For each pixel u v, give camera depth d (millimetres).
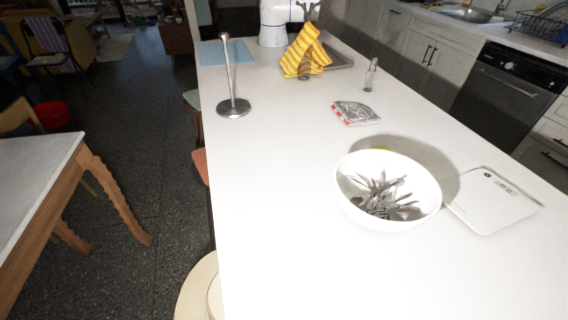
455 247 581
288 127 937
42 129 1455
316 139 882
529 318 474
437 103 2346
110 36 4736
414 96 1110
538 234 605
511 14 2129
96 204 1830
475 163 790
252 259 561
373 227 536
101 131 2497
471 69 1964
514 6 2099
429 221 633
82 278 1440
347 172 678
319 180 737
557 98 1514
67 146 962
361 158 681
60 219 1316
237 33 4876
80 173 999
